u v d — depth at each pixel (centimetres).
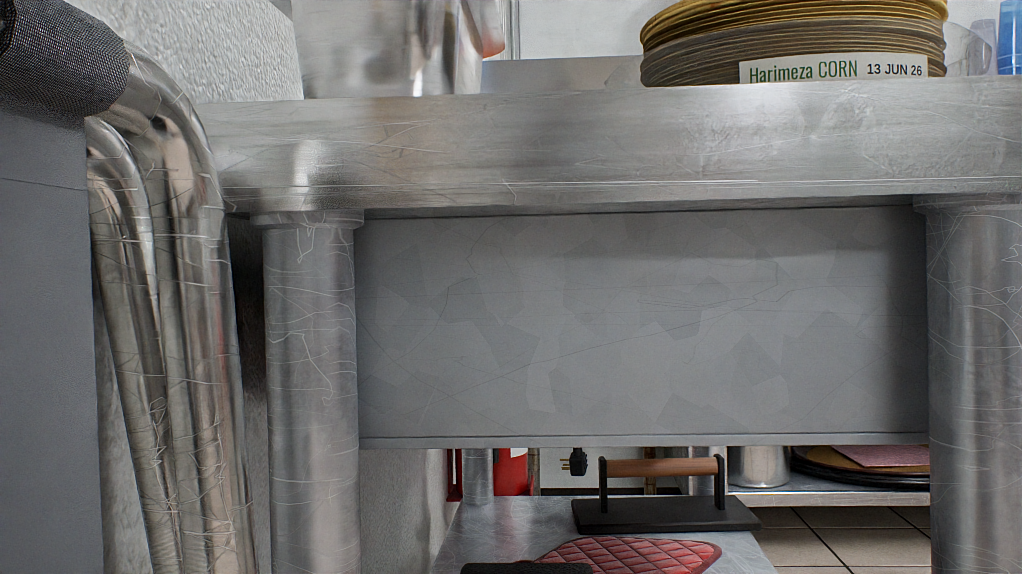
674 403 40.8
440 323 41.4
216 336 28.3
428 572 109.3
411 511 98.3
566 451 288.6
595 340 41.0
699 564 77.6
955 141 32.5
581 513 99.6
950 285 35.9
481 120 33.6
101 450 33.0
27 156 20.5
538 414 41.2
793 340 40.4
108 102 22.9
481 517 102.9
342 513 37.5
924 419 40.1
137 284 30.9
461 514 104.3
